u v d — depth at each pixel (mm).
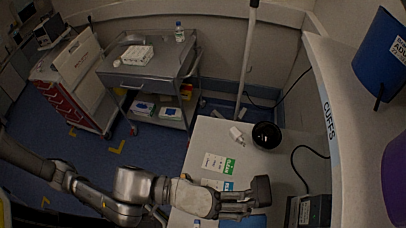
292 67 1223
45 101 1989
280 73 1313
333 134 173
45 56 1043
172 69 909
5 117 1766
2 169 1178
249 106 1763
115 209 267
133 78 932
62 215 440
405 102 194
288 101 1246
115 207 269
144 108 1401
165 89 961
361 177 132
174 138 1631
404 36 102
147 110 1389
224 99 1761
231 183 541
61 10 1021
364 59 199
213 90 1646
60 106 1186
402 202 77
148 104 1425
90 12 1012
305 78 941
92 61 1108
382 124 168
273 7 830
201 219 475
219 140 635
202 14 1034
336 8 528
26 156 243
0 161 1246
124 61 934
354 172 136
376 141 154
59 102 1110
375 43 164
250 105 1745
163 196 293
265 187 422
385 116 176
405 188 79
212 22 1075
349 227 103
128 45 1090
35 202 1078
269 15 882
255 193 448
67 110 1211
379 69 170
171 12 993
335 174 150
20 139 1552
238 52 1246
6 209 118
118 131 1676
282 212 473
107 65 971
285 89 1368
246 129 659
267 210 482
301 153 591
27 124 1722
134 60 908
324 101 208
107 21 1157
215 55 1318
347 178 134
